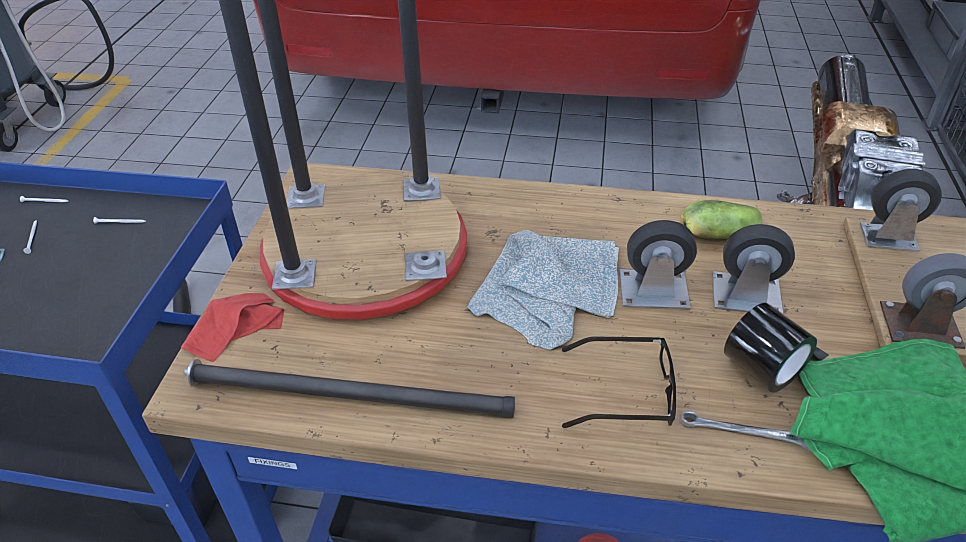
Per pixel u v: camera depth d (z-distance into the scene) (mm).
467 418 990
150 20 4077
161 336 1650
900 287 1138
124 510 1729
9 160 3076
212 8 4179
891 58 3672
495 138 3148
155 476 1264
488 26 2642
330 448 976
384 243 1176
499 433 972
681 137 3144
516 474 950
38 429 1466
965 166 2925
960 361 1021
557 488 973
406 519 1644
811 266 1202
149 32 3964
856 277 1182
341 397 1001
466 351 1076
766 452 945
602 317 1123
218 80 3554
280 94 1127
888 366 1010
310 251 1164
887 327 1077
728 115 3272
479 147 3100
